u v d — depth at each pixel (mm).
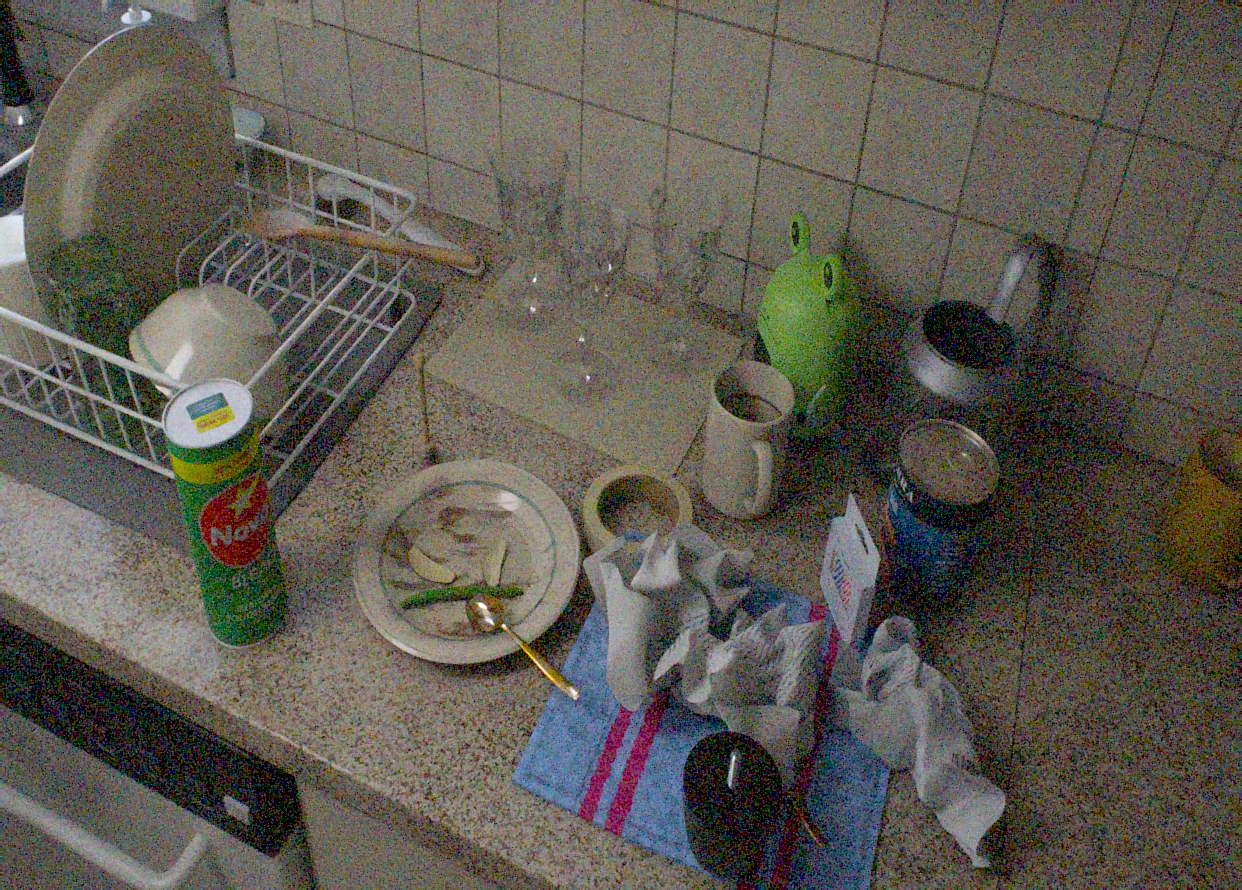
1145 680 903
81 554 921
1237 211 955
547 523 956
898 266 1114
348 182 1287
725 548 974
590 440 1057
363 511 976
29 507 954
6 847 1223
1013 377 963
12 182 1372
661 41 1104
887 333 1157
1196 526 955
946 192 1056
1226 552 948
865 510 1020
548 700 846
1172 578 985
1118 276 1026
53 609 880
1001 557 989
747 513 993
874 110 1046
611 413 1086
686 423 1082
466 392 1099
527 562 940
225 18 1332
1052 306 1066
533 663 874
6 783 1001
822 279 1003
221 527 795
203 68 1035
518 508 975
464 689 853
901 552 918
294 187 1345
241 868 977
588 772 805
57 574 905
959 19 974
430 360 1127
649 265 1243
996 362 1040
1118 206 995
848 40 1024
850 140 1071
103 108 927
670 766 813
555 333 1170
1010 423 981
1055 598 959
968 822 773
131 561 919
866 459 930
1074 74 956
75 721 958
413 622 877
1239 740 868
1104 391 1088
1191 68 916
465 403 1087
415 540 949
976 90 997
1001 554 992
